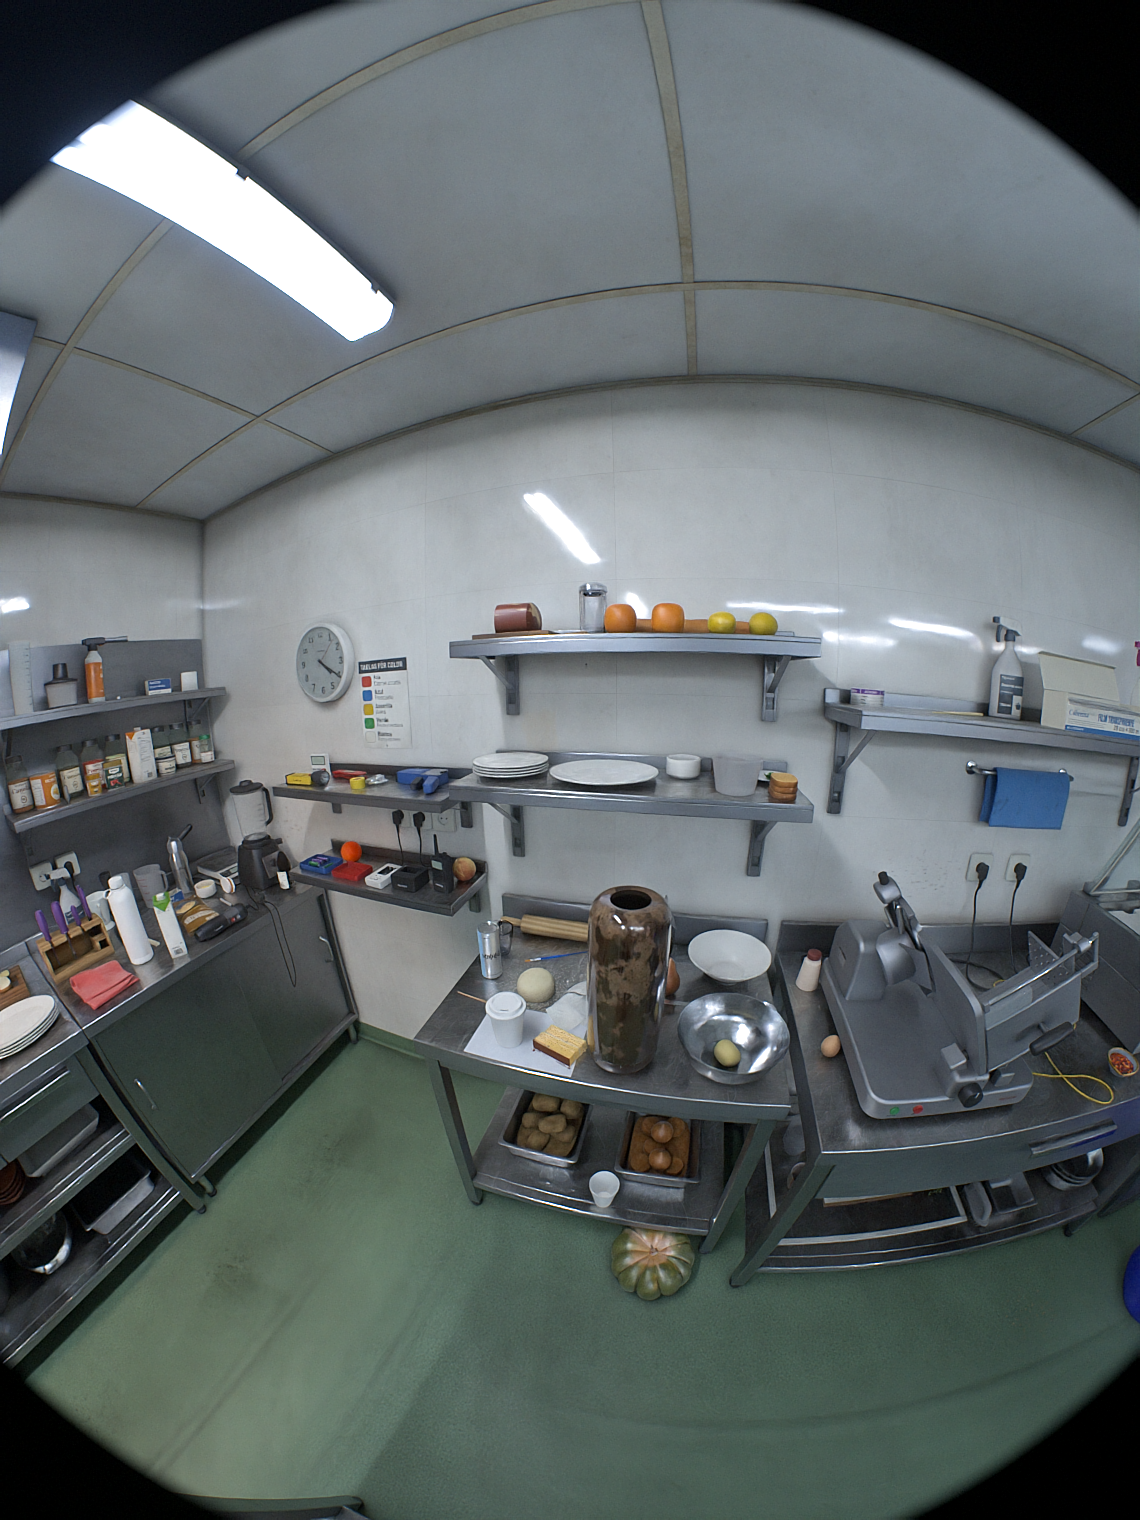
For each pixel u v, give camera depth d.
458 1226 1.031
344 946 1.749
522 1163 1.141
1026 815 0.854
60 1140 0.542
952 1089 0.534
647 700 1.171
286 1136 1.259
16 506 0.644
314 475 1.269
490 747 1.326
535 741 1.283
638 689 1.170
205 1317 0.486
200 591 1.542
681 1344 0.636
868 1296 0.631
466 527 1.182
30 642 0.838
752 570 1.015
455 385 0.940
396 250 0.444
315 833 1.629
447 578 1.236
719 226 0.400
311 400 0.877
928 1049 0.663
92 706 0.987
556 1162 1.117
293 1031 1.468
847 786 1.073
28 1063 0.475
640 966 0.723
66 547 0.890
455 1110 0.991
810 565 0.969
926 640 0.922
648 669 1.150
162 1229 0.700
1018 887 0.936
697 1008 0.910
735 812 0.882
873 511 0.882
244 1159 1.103
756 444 0.922
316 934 1.647
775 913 1.208
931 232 0.256
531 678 1.242
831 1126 0.618
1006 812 0.873
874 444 0.827
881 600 0.936
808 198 0.289
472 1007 1.024
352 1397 0.417
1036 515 0.715
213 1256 0.695
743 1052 0.844
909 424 0.777
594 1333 0.693
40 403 0.388
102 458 0.736
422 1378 0.521
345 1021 1.760
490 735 1.317
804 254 0.419
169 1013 0.942
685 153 0.255
